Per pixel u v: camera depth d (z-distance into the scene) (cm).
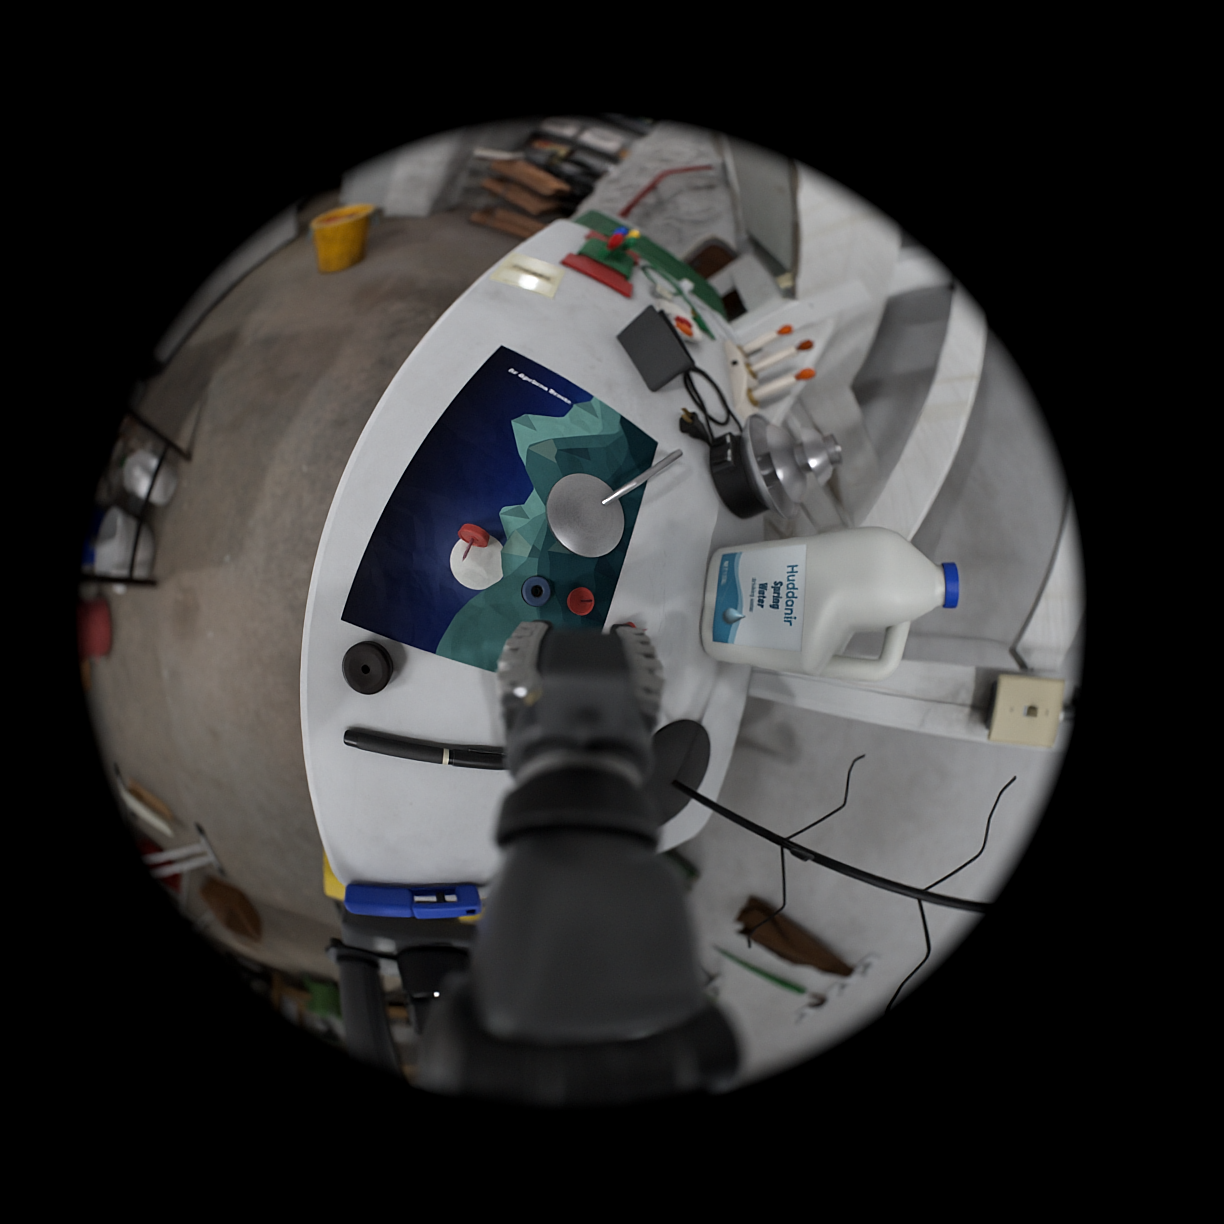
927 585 12.8
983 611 32.2
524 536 22.5
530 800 5.6
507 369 20.5
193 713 32.4
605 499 24.7
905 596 13.8
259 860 35.7
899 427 59.4
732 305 89.6
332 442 61.3
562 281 22.1
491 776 21.6
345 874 13.6
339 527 15.5
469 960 15.3
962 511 38.6
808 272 17.3
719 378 37.8
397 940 12.9
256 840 38.5
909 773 49.2
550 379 22.6
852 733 78.5
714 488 34.7
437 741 19.5
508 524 21.8
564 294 22.5
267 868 36.8
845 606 18.5
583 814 5.1
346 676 15.2
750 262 41.8
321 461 60.5
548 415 22.8
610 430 26.2
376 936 11.8
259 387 37.2
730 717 38.2
